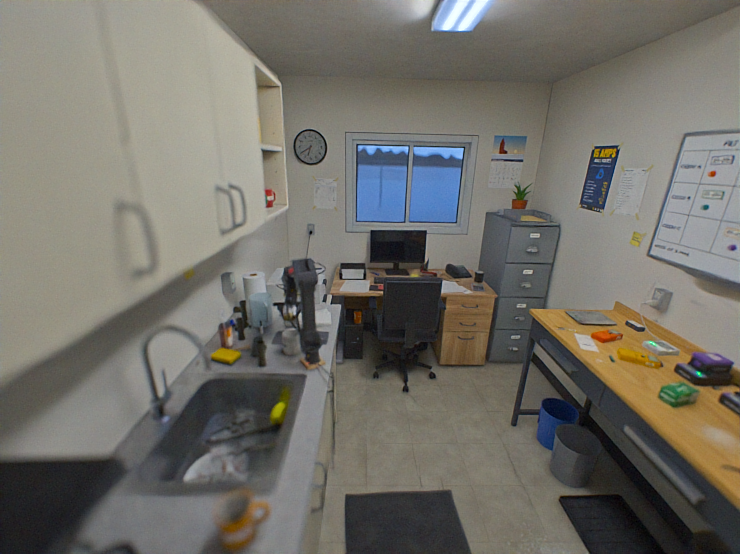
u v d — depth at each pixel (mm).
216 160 947
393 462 2048
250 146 1225
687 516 1614
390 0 1468
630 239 2000
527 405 2561
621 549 1595
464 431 2299
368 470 1991
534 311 2056
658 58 1818
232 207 968
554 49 2030
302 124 2945
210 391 1346
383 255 3168
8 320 395
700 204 1568
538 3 1459
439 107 2914
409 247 3164
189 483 904
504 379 2867
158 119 678
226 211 1024
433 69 2536
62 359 832
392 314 2464
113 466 583
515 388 2754
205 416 1327
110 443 996
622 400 1339
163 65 691
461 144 3070
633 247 1977
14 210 400
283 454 1000
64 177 467
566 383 2609
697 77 1600
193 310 1479
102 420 965
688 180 1628
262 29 1828
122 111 577
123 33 575
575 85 2549
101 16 527
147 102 643
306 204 3181
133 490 878
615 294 2114
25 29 408
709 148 1528
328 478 1935
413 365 3038
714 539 1308
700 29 1586
